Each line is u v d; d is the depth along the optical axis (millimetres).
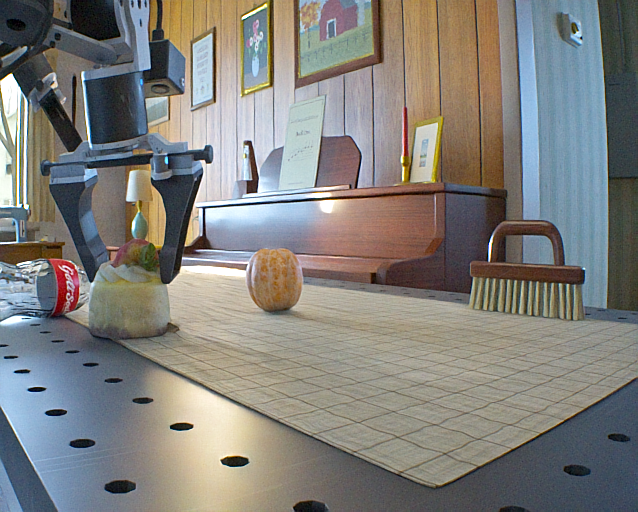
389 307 708
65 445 249
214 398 328
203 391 343
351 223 1932
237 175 3183
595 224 2141
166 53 546
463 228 1639
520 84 1724
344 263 1874
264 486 212
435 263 1568
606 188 2214
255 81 3002
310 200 2164
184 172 497
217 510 193
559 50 1936
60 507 190
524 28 1743
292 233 2208
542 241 1858
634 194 3338
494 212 1734
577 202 2027
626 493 176
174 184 501
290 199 2174
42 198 4204
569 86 1984
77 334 531
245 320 613
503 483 201
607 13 3405
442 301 761
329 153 2113
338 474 221
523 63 1736
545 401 294
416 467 221
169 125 3895
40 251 3735
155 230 4118
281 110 2829
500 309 640
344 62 2422
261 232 2383
